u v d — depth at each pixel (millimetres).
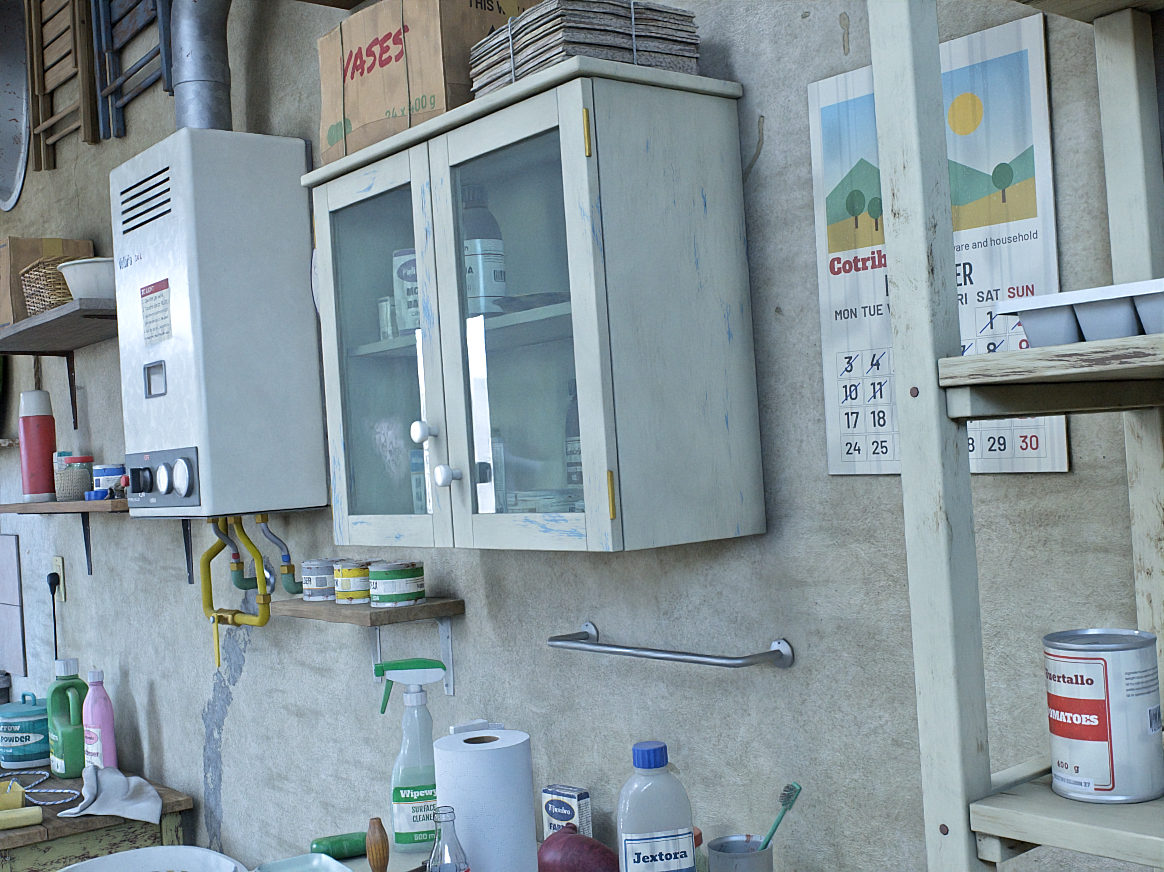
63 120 3374
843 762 1476
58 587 3538
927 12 949
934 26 953
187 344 2229
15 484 3825
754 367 1548
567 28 1447
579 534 1441
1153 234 1135
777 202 1516
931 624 942
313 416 2334
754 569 1569
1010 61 1269
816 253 1475
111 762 3022
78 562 3428
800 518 1510
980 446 1315
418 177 1658
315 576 2173
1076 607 1248
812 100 1462
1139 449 1144
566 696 1859
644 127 1460
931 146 943
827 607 1485
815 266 1476
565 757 1867
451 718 2090
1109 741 898
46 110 3418
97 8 3045
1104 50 1152
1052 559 1265
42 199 3528
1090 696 903
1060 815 881
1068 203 1236
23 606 3818
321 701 2424
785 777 1545
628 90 1448
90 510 2750
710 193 1518
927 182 938
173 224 2253
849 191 1428
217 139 2247
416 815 1892
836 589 1473
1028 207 1262
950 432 939
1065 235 1240
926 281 933
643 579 1723
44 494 3287
